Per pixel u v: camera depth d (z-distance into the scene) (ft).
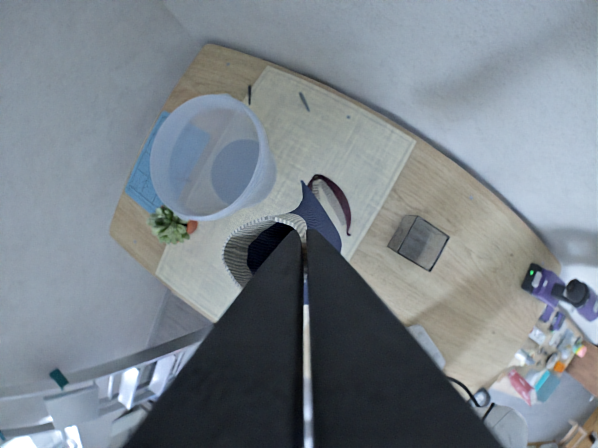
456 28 0.591
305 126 1.611
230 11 1.185
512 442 0.373
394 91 1.296
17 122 0.719
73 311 1.985
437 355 1.392
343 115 1.580
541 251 1.426
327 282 0.210
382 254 1.592
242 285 0.402
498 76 0.656
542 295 1.216
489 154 1.206
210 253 1.718
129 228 1.806
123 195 1.804
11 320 0.996
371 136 1.565
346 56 1.212
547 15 0.247
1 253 0.865
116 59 1.256
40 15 0.419
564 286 1.065
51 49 0.682
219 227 1.702
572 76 0.342
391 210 1.575
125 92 1.554
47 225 1.346
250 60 1.638
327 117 1.592
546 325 2.502
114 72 1.321
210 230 1.711
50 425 1.134
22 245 1.098
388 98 1.415
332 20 0.946
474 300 1.521
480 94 0.834
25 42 0.448
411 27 0.733
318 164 1.612
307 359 1.676
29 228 1.145
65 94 1.014
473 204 1.503
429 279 1.560
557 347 2.410
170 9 1.329
